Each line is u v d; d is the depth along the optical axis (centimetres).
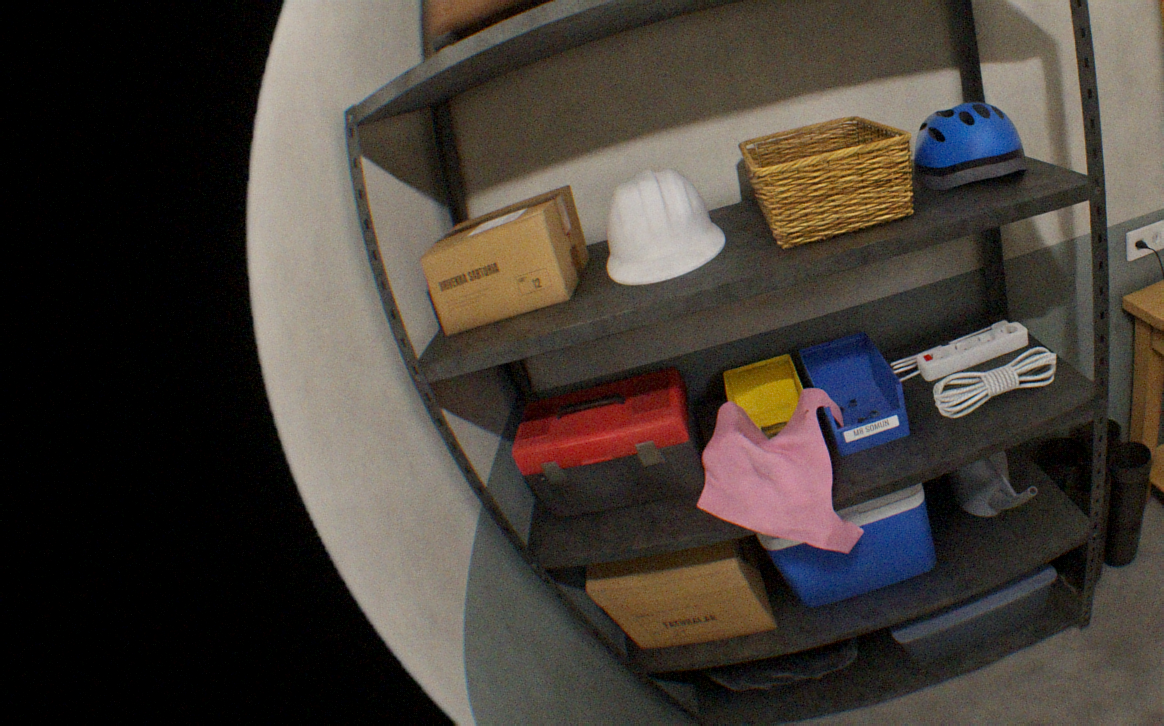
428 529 45.0
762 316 128.8
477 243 68.9
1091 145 94.4
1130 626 138.5
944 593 114.2
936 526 136.3
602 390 100.0
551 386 110.9
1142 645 129.7
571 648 70.4
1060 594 149.4
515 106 94.4
